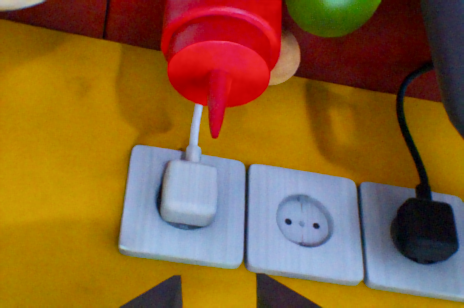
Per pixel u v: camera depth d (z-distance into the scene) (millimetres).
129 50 548
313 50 551
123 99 522
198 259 459
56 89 512
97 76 527
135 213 464
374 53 553
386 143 561
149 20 530
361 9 436
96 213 467
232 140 526
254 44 298
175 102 532
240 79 310
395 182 543
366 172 541
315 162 534
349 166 540
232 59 300
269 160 525
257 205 490
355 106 575
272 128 542
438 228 487
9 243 442
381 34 535
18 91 503
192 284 457
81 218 463
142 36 545
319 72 573
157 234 460
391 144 562
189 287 455
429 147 570
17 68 514
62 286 436
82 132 498
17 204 457
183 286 454
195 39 294
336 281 479
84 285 439
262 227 482
